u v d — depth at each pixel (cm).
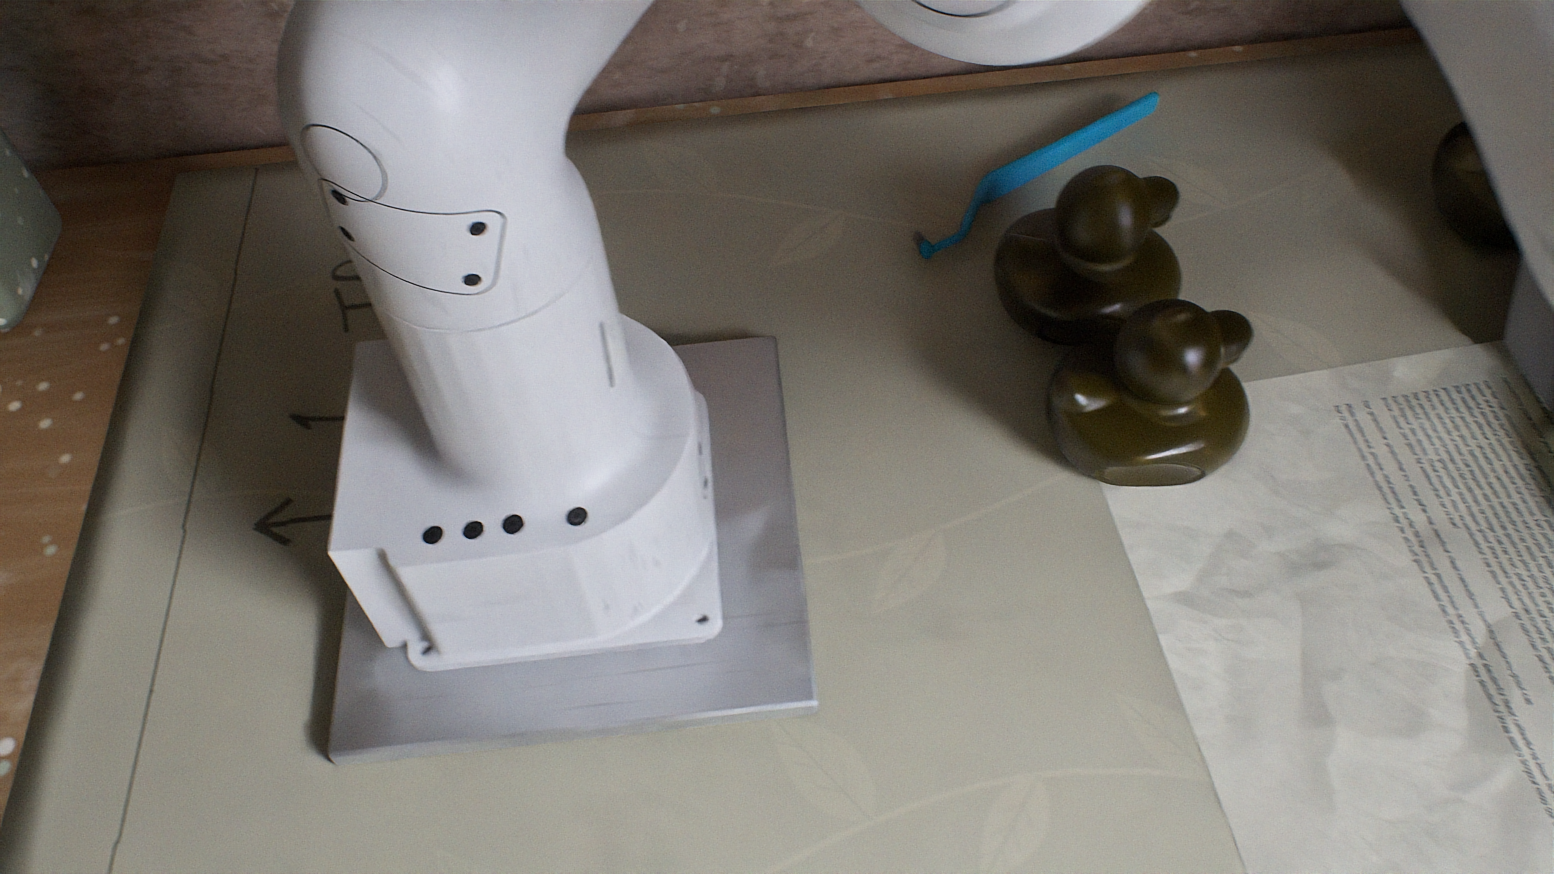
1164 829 50.4
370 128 36.0
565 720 53.4
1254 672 54.0
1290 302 65.5
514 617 52.8
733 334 66.5
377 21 35.3
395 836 52.1
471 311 41.9
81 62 73.8
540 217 40.5
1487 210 63.9
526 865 51.1
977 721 53.5
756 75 78.4
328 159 37.2
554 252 41.9
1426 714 52.5
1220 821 50.5
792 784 52.4
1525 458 59.3
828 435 62.4
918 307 66.8
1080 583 56.9
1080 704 53.6
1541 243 25.8
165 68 74.6
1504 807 50.1
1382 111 73.2
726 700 53.4
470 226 39.0
